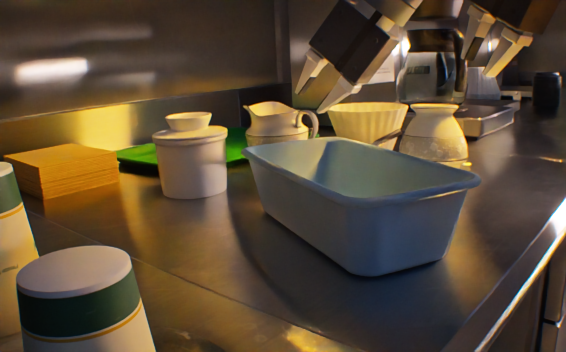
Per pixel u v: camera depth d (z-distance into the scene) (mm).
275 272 416
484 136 976
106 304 223
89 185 725
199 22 1138
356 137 830
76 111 899
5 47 821
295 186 452
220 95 1163
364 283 386
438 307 341
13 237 336
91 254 253
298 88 687
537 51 2277
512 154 812
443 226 399
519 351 832
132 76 1024
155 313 354
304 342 310
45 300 213
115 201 653
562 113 1285
